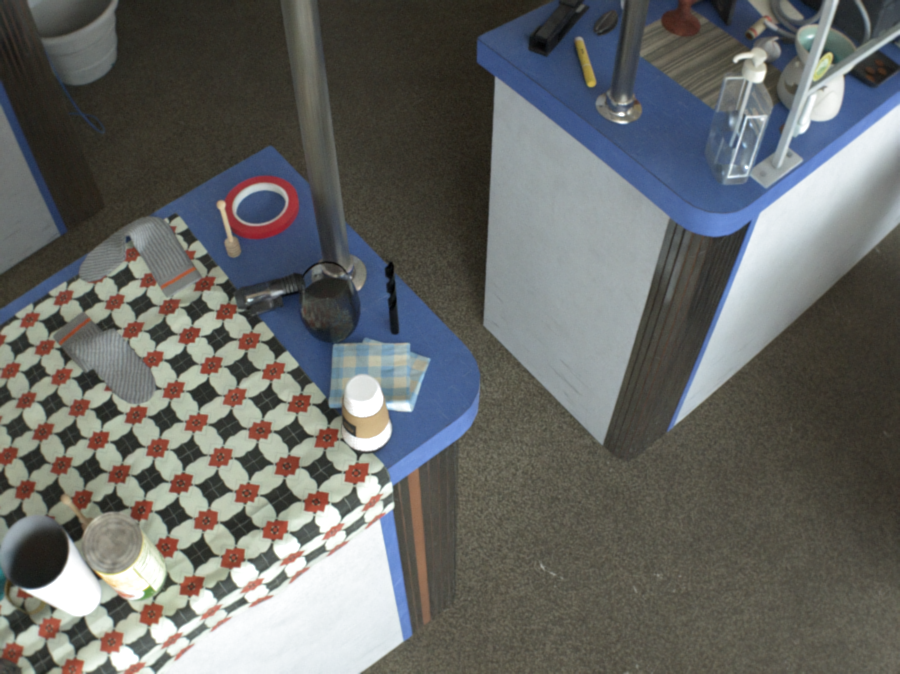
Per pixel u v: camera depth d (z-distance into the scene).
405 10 3.090
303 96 0.990
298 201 1.365
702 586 1.980
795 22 1.633
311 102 0.997
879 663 1.858
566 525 2.066
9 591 1.025
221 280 1.292
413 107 2.807
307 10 0.892
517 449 2.172
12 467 1.123
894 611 1.926
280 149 2.708
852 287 2.443
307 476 1.128
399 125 2.762
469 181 2.635
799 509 2.079
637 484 2.121
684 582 1.986
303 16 0.896
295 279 1.257
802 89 1.274
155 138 2.746
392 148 2.708
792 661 1.874
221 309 1.265
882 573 1.981
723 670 1.870
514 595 1.975
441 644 1.912
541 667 1.884
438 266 2.466
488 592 1.979
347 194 2.607
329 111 1.030
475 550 2.033
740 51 1.590
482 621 1.942
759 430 2.197
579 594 1.975
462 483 2.123
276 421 1.170
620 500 2.099
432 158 2.685
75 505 1.097
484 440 2.185
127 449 1.143
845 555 2.010
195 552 1.069
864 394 2.252
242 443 1.151
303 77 0.966
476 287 2.429
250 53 2.967
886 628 1.904
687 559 2.017
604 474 2.136
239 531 1.084
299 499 1.109
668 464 2.149
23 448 1.139
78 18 2.928
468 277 2.446
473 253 2.490
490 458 2.159
